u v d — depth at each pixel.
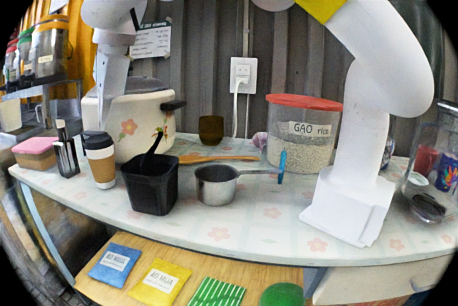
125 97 0.436
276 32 0.653
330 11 0.145
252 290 0.792
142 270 0.847
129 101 0.439
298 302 0.629
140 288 0.723
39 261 0.577
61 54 0.668
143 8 0.284
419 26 0.423
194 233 0.315
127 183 0.329
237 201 0.405
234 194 0.403
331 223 0.309
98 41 0.268
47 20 0.547
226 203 0.390
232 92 0.721
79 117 0.867
